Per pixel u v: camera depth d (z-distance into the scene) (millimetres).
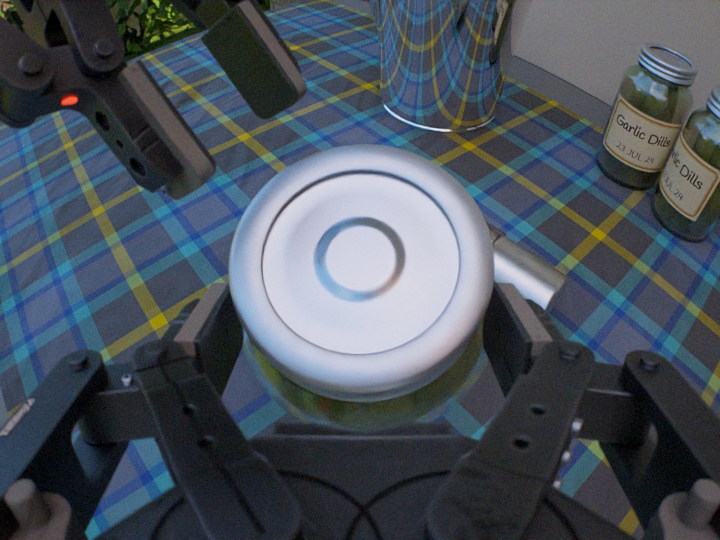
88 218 490
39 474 63
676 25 524
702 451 65
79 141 595
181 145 110
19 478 58
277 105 147
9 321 393
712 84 527
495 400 366
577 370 91
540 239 482
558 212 511
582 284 445
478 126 605
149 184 117
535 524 57
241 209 499
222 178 533
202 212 496
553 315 420
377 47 773
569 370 91
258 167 546
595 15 616
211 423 69
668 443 73
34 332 388
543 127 625
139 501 300
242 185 525
